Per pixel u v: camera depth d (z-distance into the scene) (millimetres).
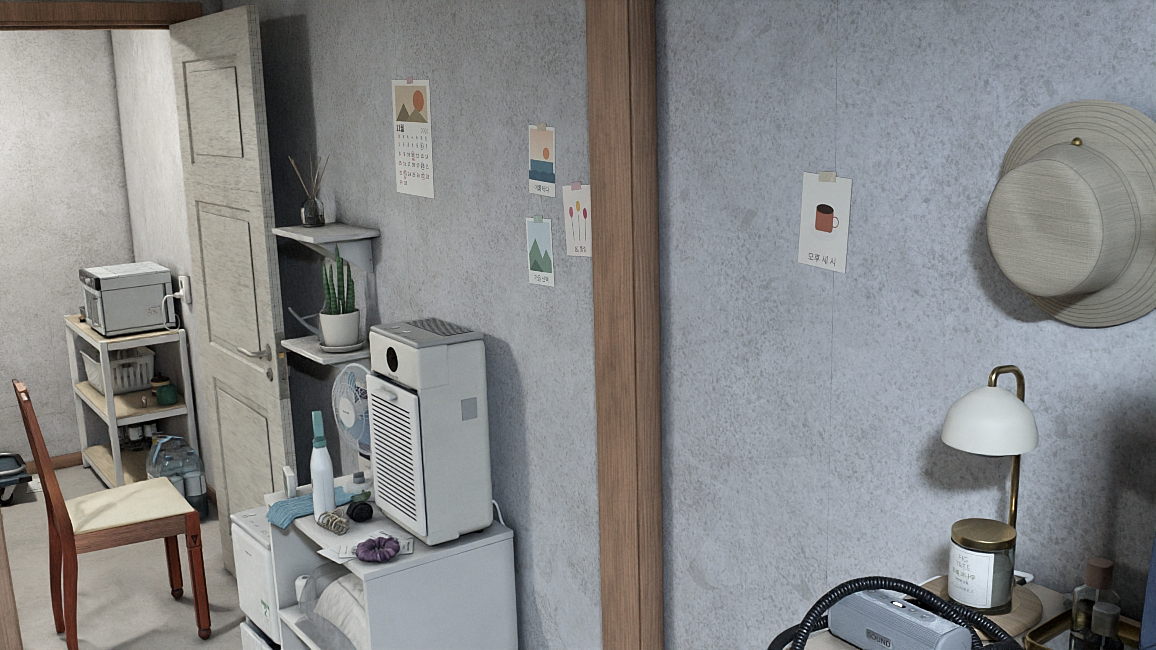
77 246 5313
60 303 5306
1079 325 1394
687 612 2162
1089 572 1280
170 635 3671
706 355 2004
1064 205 1242
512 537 2665
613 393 2157
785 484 1883
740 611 2029
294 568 3016
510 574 2678
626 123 2000
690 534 2118
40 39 5069
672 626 2210
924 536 1651
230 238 3544
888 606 1276
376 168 3022
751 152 1833
